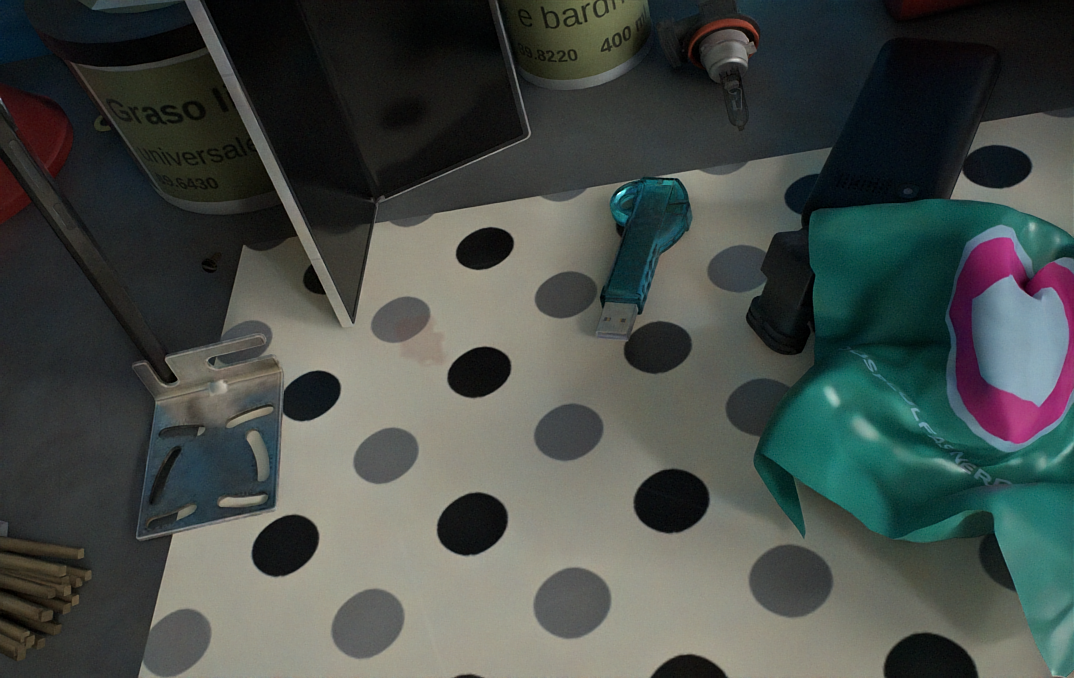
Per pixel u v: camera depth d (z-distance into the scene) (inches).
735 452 14.61
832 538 13.52
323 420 16.58
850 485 11.99
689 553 13.83
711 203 17.65
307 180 16.35
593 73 20.15
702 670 12.84
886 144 16.85
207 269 19.28
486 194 19.07
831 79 18.96
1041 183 16.37
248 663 14.24
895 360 13.51
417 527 14.98
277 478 15.97
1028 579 11.33
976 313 12.72
